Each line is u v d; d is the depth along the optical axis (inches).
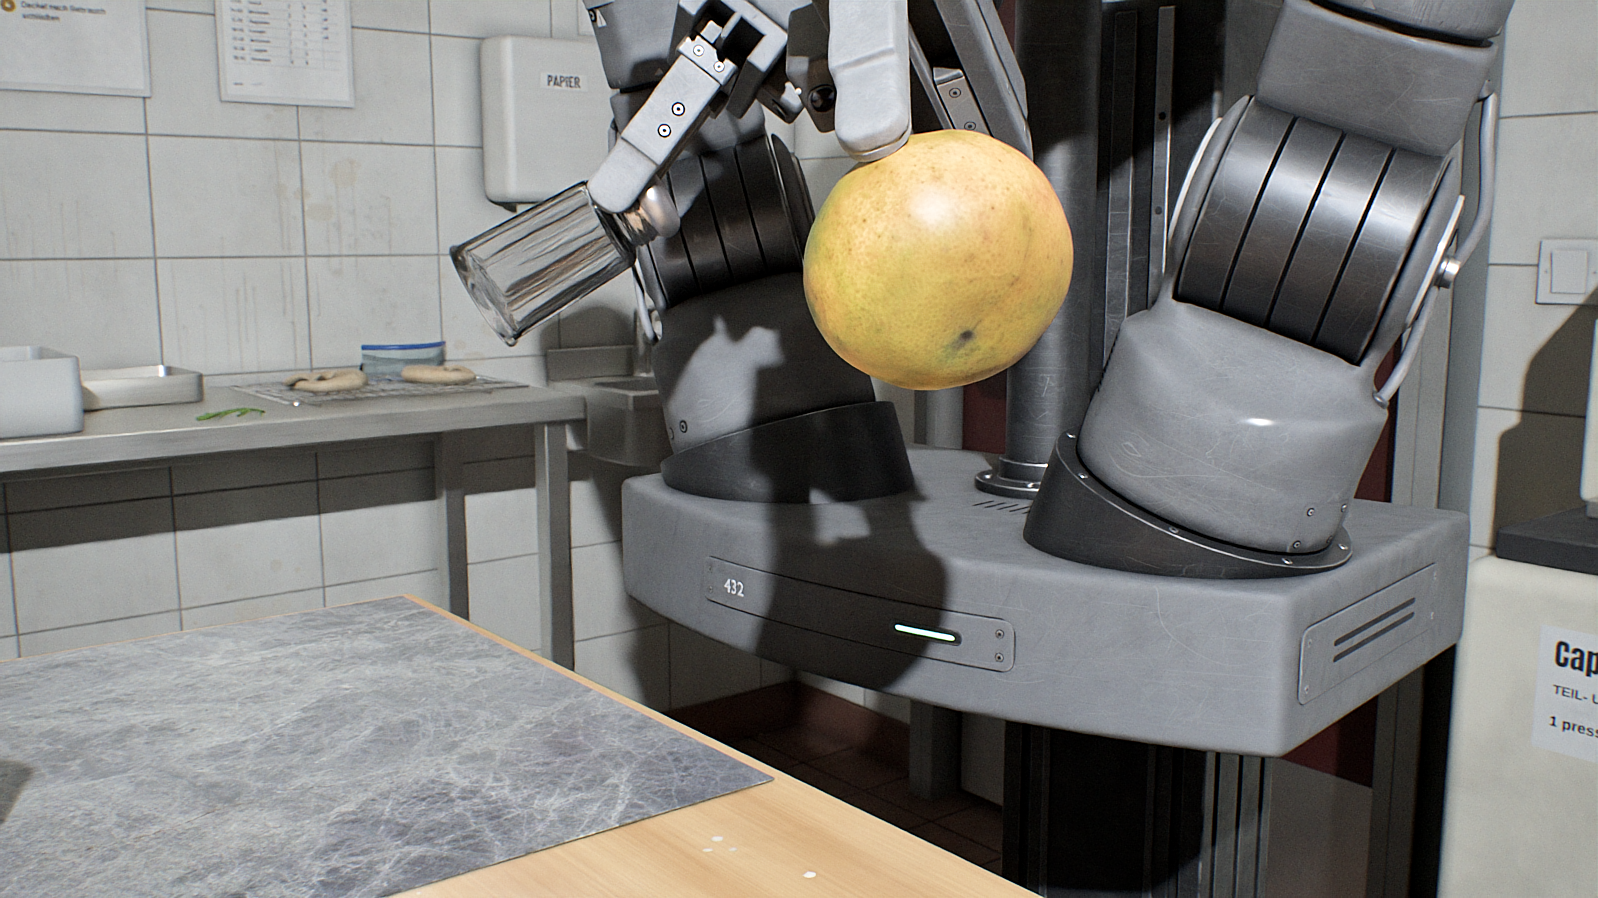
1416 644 30.72
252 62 94.52
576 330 112.64
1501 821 54.70
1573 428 75.34
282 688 30.27
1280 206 25.16
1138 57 36.44
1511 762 54.17
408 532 105.85
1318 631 26.24
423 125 102.68
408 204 102.71
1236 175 25.40
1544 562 53.24
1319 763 88.45
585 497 115.06
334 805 24.12
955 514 32.48
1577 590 51.78
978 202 15.47
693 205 35.32
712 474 34.34
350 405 85.81
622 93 35.76
